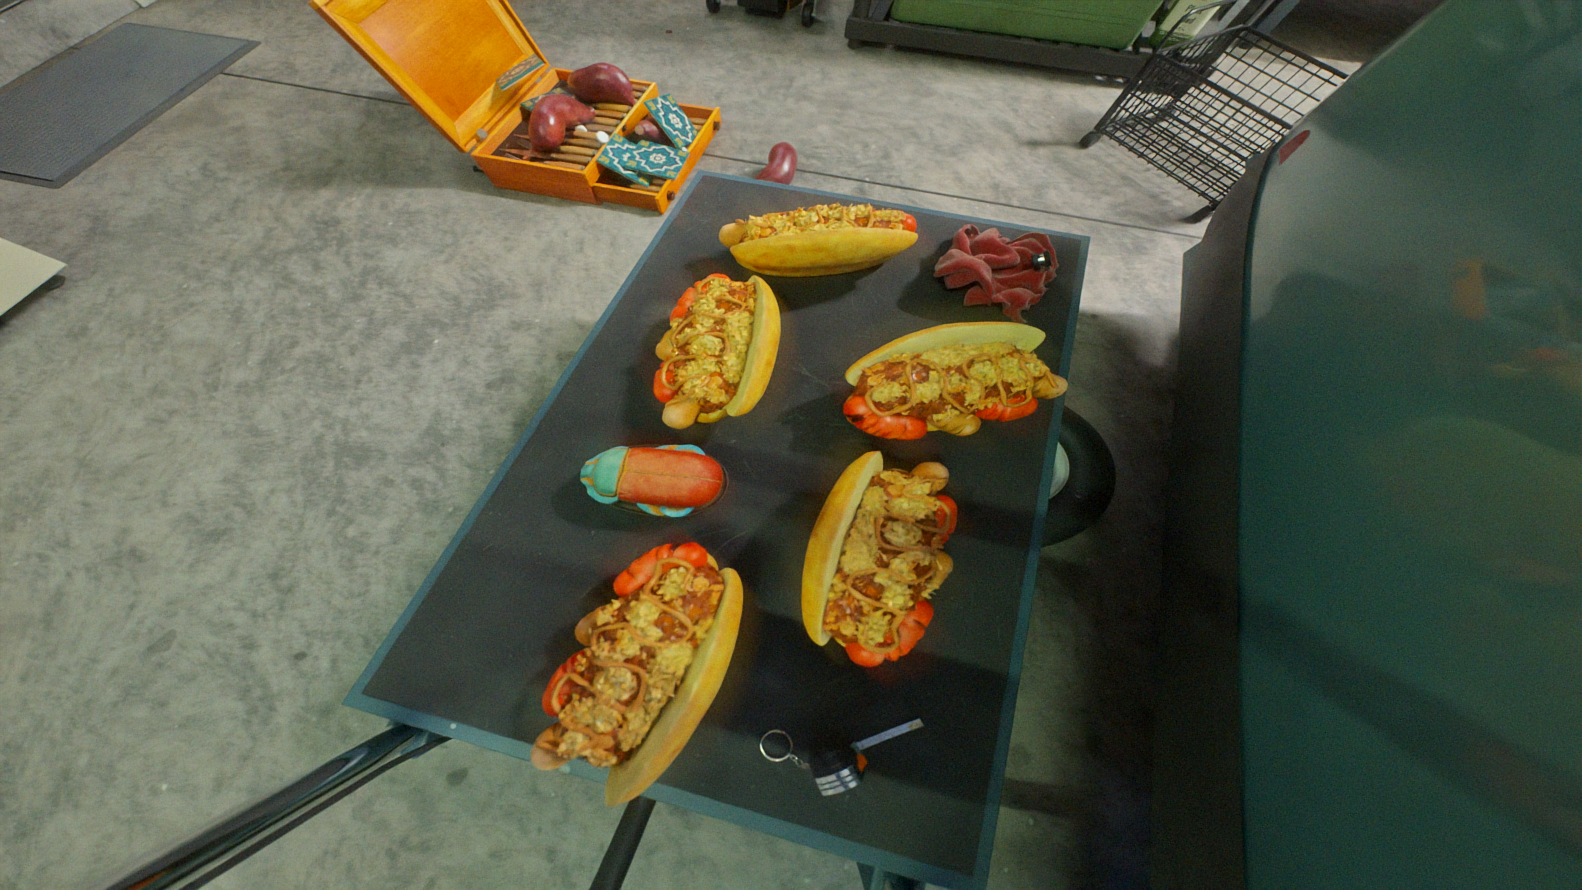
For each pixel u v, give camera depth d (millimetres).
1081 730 568
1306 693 238
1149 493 689
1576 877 151
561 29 1174
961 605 349
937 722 319
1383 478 241
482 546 366
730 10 1211
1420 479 226
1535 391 202
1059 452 603
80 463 703
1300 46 1154
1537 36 260
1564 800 158
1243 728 263
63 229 895
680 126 914
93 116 1019
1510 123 252
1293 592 261
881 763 309
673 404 358
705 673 251
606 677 268
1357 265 300
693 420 369
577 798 540
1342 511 253
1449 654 195
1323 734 226
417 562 646
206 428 727
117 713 572
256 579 636
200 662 595
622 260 868
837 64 1118
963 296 467
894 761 310
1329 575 247
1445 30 326
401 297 832
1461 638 194
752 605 349
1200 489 354
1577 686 164
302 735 564
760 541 368
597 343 443
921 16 1051
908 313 458
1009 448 401
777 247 393
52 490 686
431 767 551
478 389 757
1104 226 906
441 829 528
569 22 1187
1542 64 251
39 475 695
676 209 518
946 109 1050
